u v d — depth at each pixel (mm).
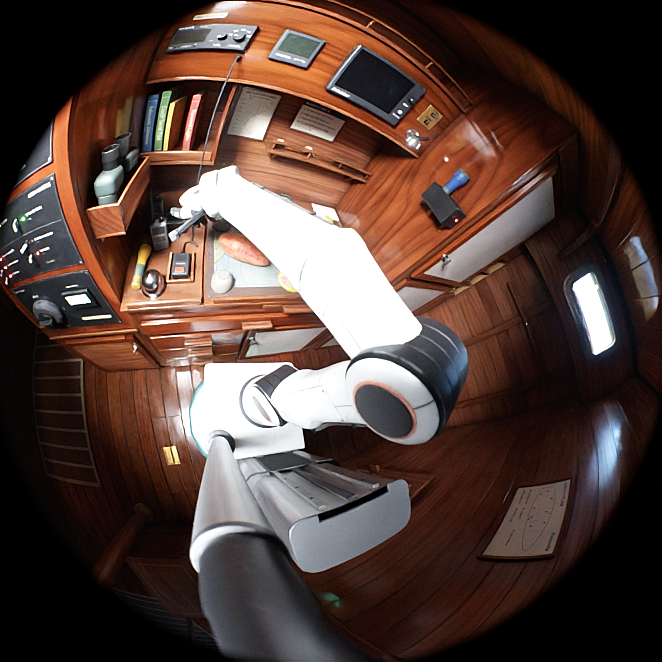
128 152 204
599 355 403
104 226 238
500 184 407
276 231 198
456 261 778
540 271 702
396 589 212
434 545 336
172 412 1036
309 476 343
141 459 798
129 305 437
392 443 1514
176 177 633
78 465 462
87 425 645
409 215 732
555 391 719
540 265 696
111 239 331
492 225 553
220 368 587
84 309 361
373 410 165
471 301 1226
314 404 286
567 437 391
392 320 165
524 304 909
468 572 172
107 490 537
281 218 205
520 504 293
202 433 891
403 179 719
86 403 696
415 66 247
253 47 157
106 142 137
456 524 386
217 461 200
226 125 513
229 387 579
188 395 1131
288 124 597
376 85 325
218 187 258
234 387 587
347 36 159
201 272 618
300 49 192
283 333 1072
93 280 306
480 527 315
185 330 706
